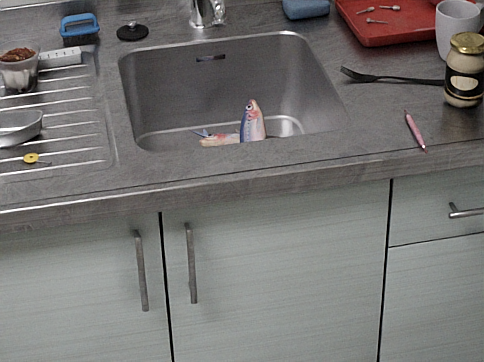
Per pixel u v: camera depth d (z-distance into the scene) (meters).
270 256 1.865
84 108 1.913
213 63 2.126
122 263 1.808
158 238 1.793
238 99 2.179
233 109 2.188
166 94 2.140
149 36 2.118
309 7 2.149
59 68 2.034
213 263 1.848
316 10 2.157
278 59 2.150
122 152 1.781
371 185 1.822
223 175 1.719
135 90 2.115
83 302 1.838
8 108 1.918
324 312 1.968
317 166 1.734
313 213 1.831
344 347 2.032
